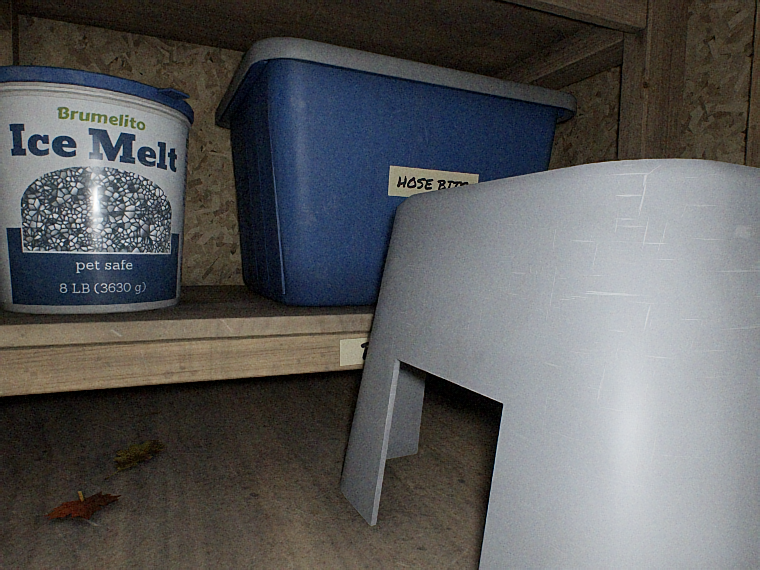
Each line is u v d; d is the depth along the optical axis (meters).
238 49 0.747
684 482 0.181
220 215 0.762
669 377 0.185
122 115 0.412
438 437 0.487
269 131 0.481
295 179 0.474
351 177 0.493
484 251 0.261
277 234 0.491
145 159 0.430
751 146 0.532
